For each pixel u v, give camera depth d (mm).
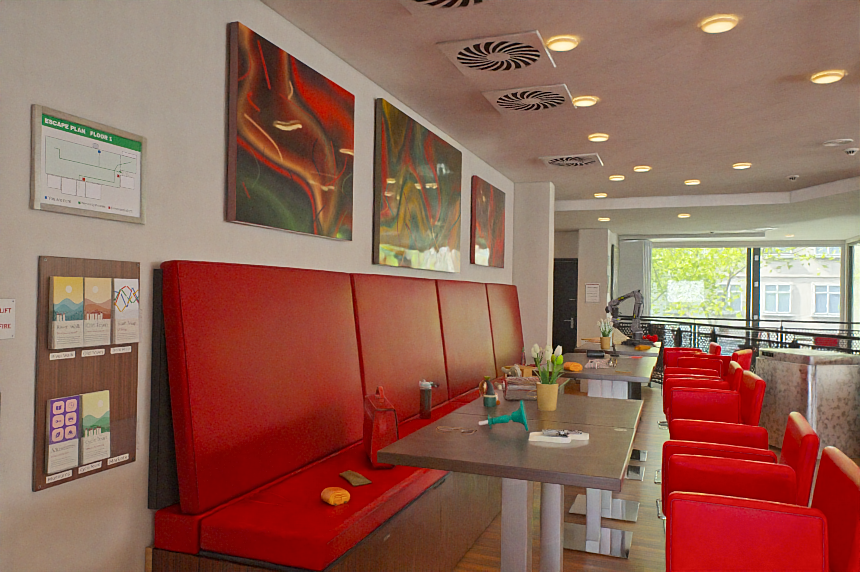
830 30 3136
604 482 1611
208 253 2604
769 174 6751
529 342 7390
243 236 2812
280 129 2968
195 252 2533
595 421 2318
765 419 6691
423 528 3129
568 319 11574
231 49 2687
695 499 1601
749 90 4041
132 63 2234
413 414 4109
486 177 6395
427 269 4761
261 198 2839
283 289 2909
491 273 6623
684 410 3439
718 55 3466
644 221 9891
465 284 5479
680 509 1609
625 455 1834
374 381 3645
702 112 4529
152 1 2316
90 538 2104
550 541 2587
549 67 3643
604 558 3760
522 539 1968
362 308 3621
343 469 2870
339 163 3491
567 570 3586
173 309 2296
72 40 2016
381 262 4007
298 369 2935
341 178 3514
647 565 3678
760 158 5988
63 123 1981
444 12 2956
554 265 11672
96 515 2123
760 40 3261
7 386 1836
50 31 1947
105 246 2137
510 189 7329
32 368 1905
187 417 2275
